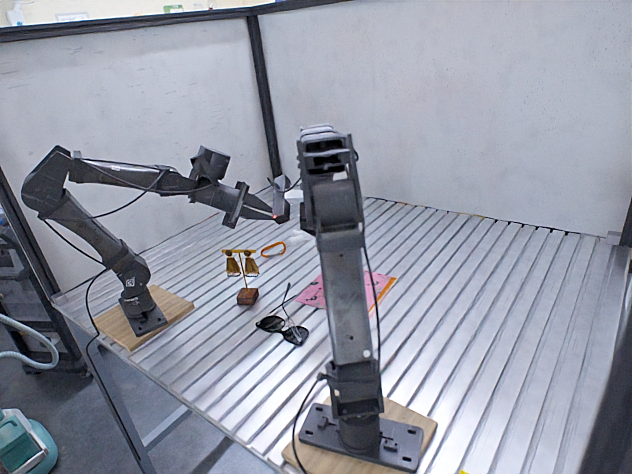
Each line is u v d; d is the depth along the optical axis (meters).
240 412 0.742
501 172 1.201
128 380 2.067
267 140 1.690
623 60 0.932
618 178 1.035
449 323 0.885
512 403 0.694
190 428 1.772
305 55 1.443
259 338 0.913
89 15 3.109
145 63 1.234
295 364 0.831
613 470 0.288
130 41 1.184
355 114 1.417
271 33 1.485
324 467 0.618
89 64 1.112
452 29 1.116
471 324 0.874
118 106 1.193
